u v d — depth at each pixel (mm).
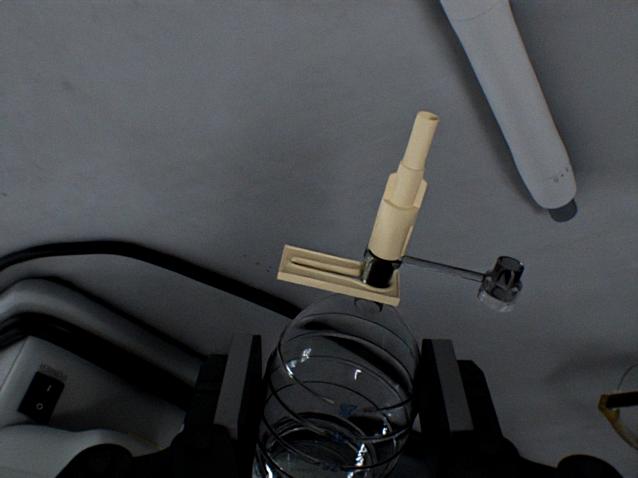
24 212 418
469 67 249
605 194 284
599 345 378
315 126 294
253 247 385
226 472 140
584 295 344
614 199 285
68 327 484
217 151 324
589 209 293
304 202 339
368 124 285
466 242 333
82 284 481
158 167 346
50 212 410
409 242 345
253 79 280
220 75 283
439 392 165
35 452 433
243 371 170
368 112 279
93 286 479
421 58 251
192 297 454
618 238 304
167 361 507
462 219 320
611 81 239
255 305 441
